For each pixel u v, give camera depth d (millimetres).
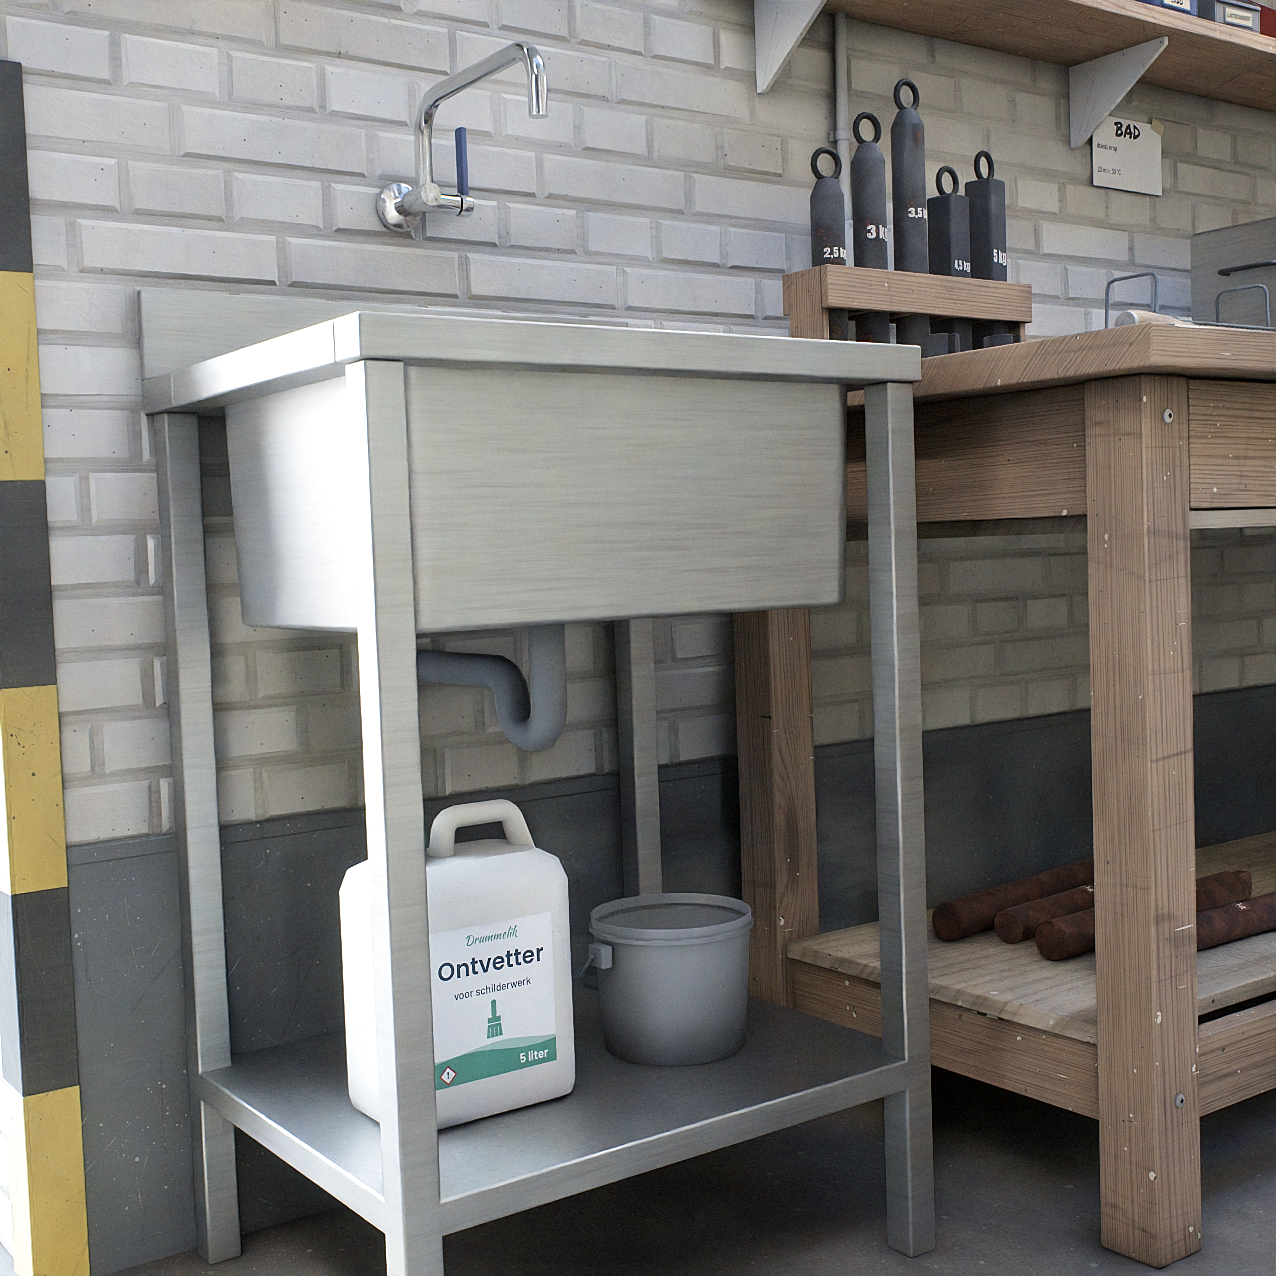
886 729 1566
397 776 1240
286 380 1347
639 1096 1497
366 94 1750
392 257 1772
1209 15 2320
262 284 1688
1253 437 1597
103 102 1585
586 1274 1575
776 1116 1476
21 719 1548
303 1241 1675
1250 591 2726
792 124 2107
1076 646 2463
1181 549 1530
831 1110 1516
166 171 1624
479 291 1837
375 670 1232
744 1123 1453
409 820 1247
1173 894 1536
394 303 1778
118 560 1604
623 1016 1591
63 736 1577
